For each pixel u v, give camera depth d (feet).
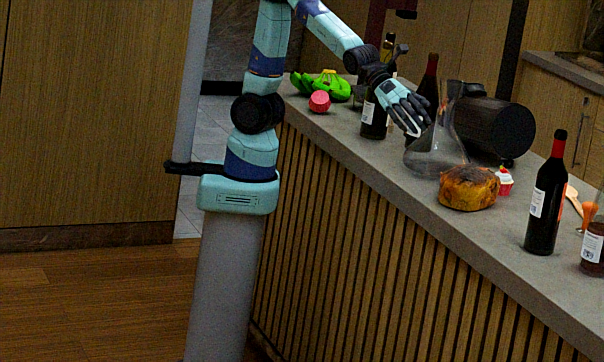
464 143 10.871
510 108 10.475
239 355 10.566
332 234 10.750
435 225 8.971
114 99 13.916
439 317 9.056
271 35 10.012
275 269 11.815
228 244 10.197
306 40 23.109
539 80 16.850
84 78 13.645
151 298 13.135
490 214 9.203
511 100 17.460
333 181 10.801
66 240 14.003
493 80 17.288
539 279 7.991
